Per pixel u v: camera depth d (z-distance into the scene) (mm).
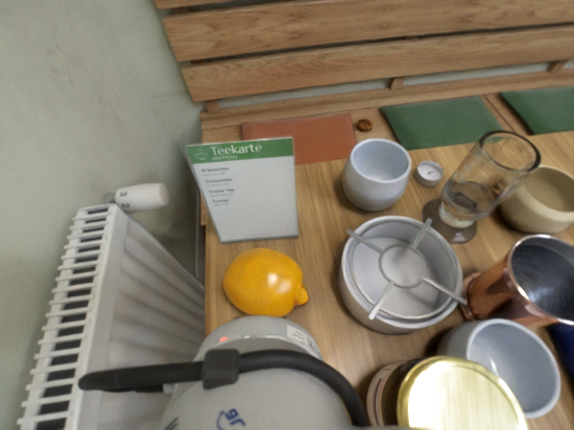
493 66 921
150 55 765
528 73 1009
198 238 1128
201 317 749
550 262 272
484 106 891
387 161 391
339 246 371
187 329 624
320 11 700
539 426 262
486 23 790
